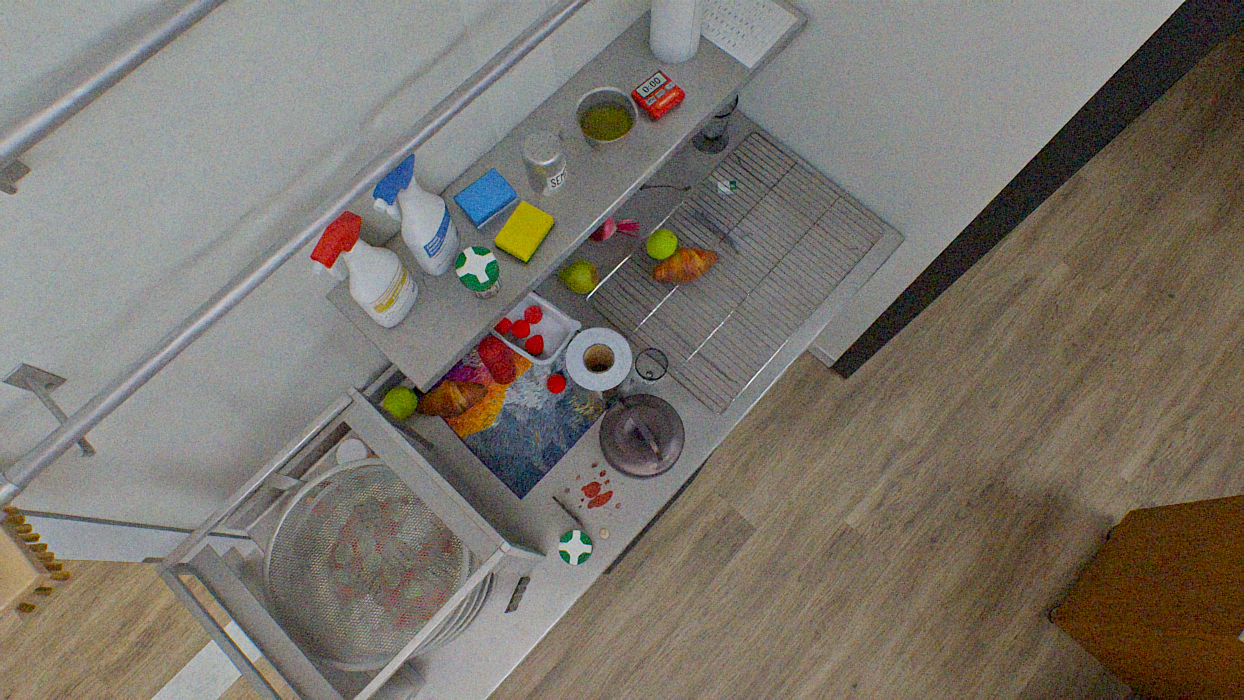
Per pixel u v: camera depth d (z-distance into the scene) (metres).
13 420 0.886
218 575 1.069
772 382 1.565
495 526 1.285
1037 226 2.658
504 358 1.431
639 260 1.652
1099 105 1.111
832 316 1.608
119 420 1.031
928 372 2.501
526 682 2.227
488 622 1.428
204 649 2.264
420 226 1.075
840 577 2.307
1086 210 2.675
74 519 1.090
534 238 1.198
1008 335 2.537
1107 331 2.537
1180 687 1.853
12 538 0.802
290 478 1.135
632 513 1.487
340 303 1.198
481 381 1.571
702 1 1.213
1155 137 2.762
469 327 1.183
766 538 2.345
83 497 1.086
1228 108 2.796
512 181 1.261
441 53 1.019
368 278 1.044
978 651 2.240
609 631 2.267
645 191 1.703
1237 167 2.721
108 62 0.638
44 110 0.625
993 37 1.158
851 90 1.469
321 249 0.936
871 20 1.306
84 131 0.709
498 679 1.398
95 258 0.817
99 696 2.228
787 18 1.354
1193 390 2.473
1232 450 2.412
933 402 2.470
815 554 2.328
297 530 1.156
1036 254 2.626
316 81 0.884
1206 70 2.847
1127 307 2.563
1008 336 2.536
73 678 2.244
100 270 0.833
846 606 2.282
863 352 2.256
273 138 0.894
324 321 1.256
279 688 2.229
